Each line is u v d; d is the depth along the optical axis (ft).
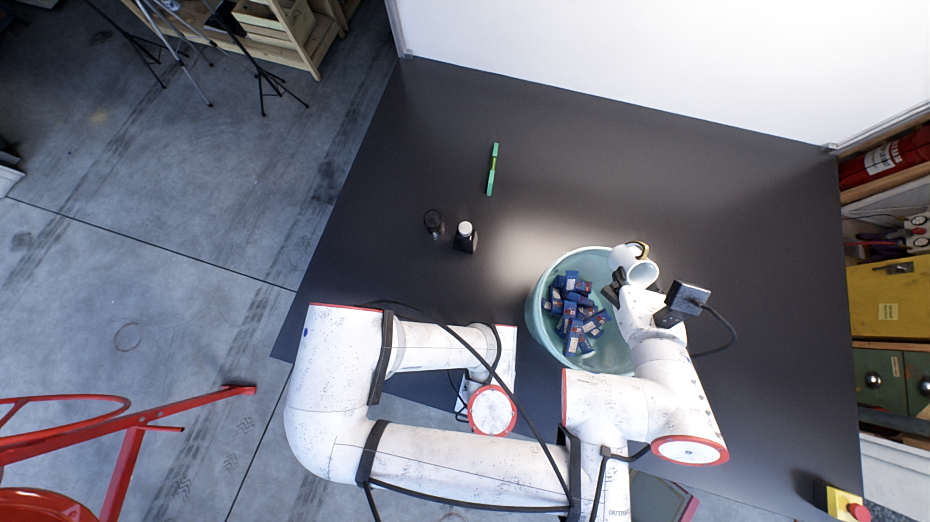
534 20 3.154
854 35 2.541
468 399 2.278
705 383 2.884
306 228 6.181
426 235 3.301
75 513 2.614
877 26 2.444
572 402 1.256
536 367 2.922
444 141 3.639
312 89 7.173
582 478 1.170
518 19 3.189
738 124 3.667
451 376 2.898
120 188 6.430
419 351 1.668
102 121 6.910
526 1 2.998
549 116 3.744
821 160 3.575
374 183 3.478
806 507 2.604
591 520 1.004
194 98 7.095
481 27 3.387
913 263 4.765
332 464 1.207
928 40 2.438
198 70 7.330
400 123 3.711
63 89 7.165
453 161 3.562
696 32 2.847
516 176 3.507
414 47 3.894
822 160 3.575
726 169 3.538
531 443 1.305
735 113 3.537
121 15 7.839
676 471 2.679
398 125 3.702
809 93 3.091
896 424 3.313
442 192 3.447
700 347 2.976
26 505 2.455
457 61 3.919
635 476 4.853
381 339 1.451
